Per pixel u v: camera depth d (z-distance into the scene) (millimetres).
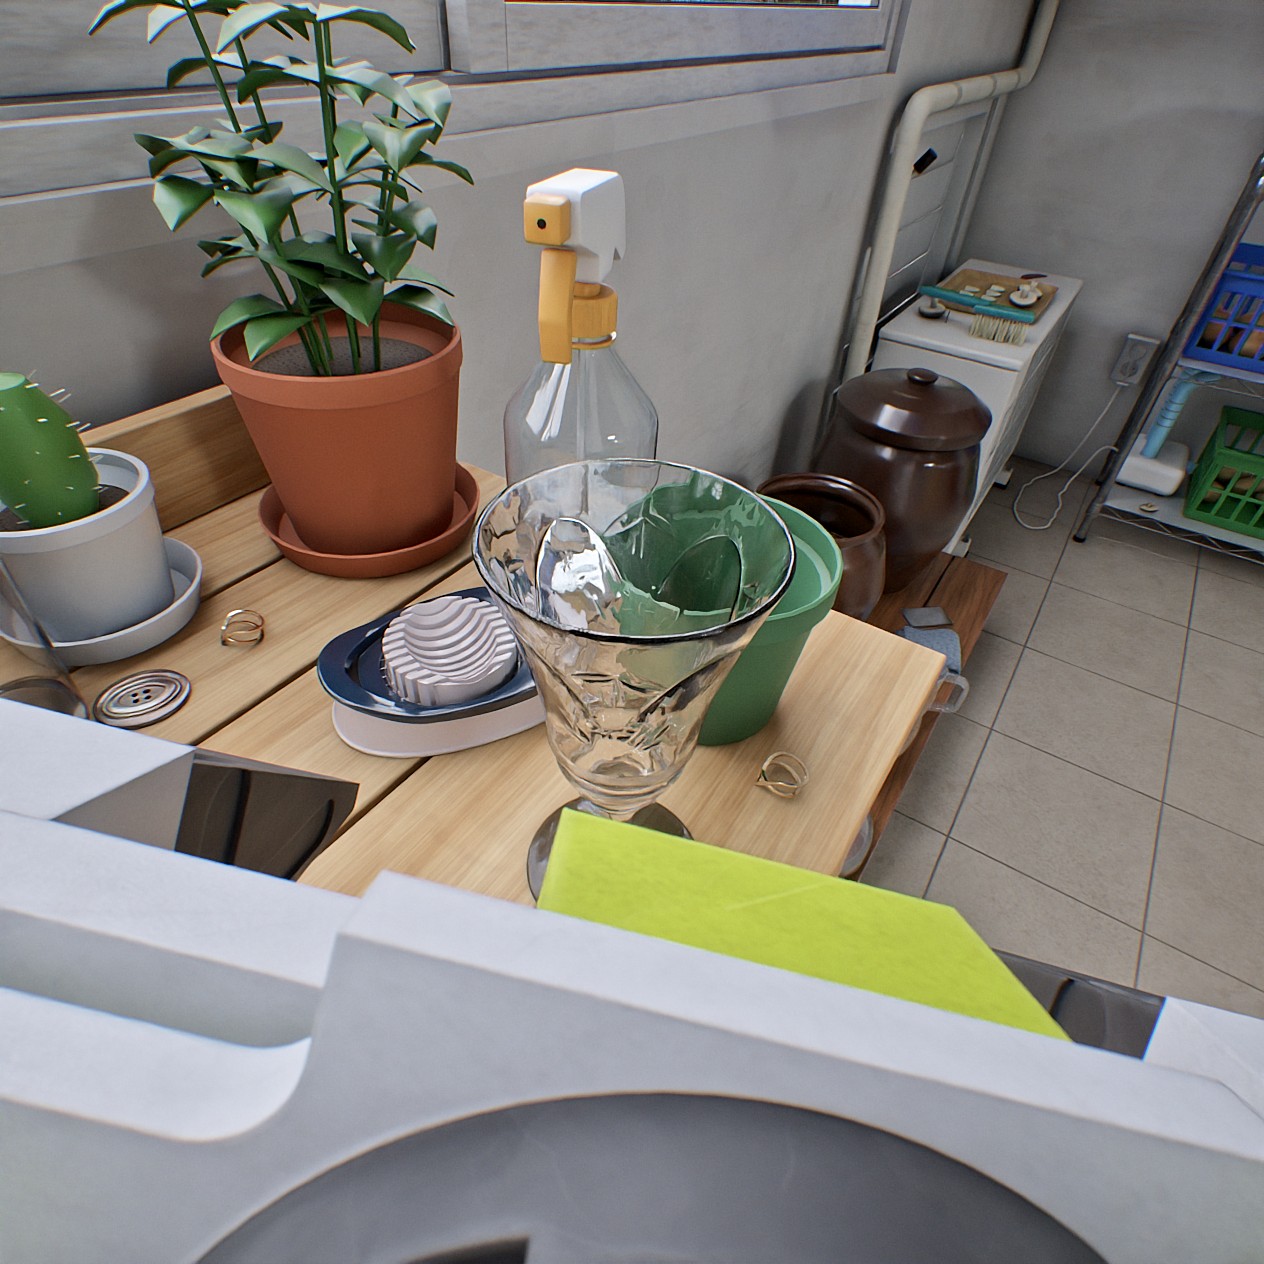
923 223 1944
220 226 474
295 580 454
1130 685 1602
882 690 407
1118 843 1297
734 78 909
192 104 462
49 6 407
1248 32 1671
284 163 326
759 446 1432
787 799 349
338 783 123
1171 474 1927
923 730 1258
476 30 596
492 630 378
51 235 404
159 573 404
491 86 621
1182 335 1672
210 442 485
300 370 431
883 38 1231
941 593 1550
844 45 1128
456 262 643
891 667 421
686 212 909
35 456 344
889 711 395
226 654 403
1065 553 1977
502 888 308
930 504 1339
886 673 417
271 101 493
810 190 1176
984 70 1690
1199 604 1833
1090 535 2050
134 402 472
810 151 1123
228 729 365
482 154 622
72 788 60
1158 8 1726
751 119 949
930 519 1354
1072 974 103
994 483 2223
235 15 295
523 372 773
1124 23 1768
